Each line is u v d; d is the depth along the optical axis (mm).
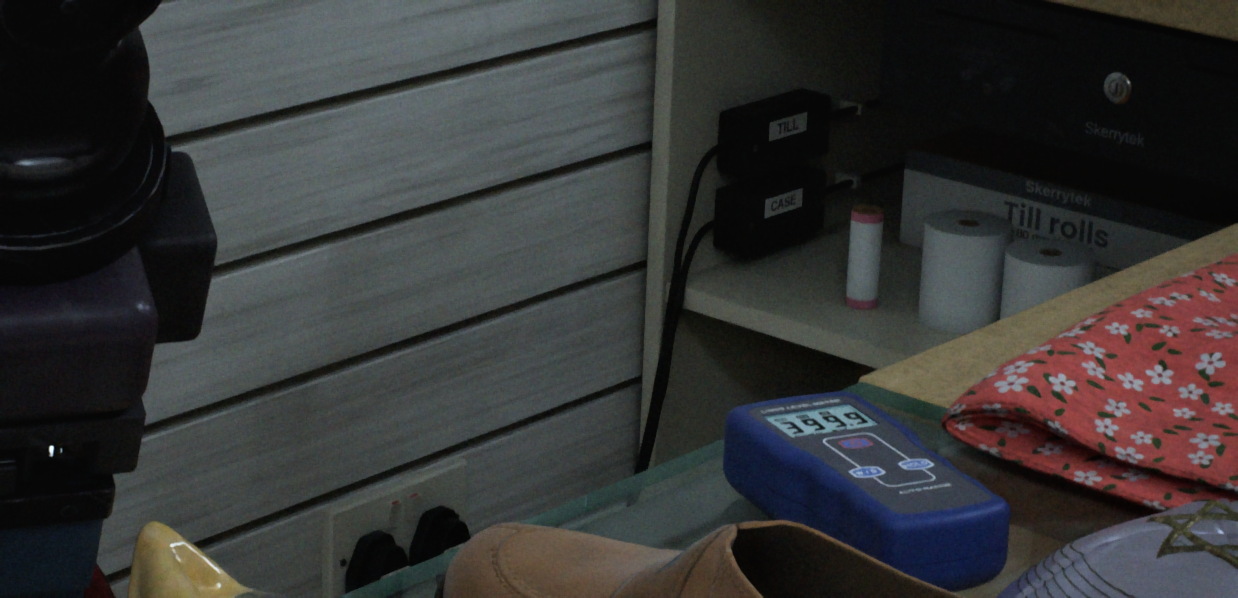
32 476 685
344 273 2140
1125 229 2369
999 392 1178
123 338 655
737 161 2392
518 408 2329
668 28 2329
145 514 2046
